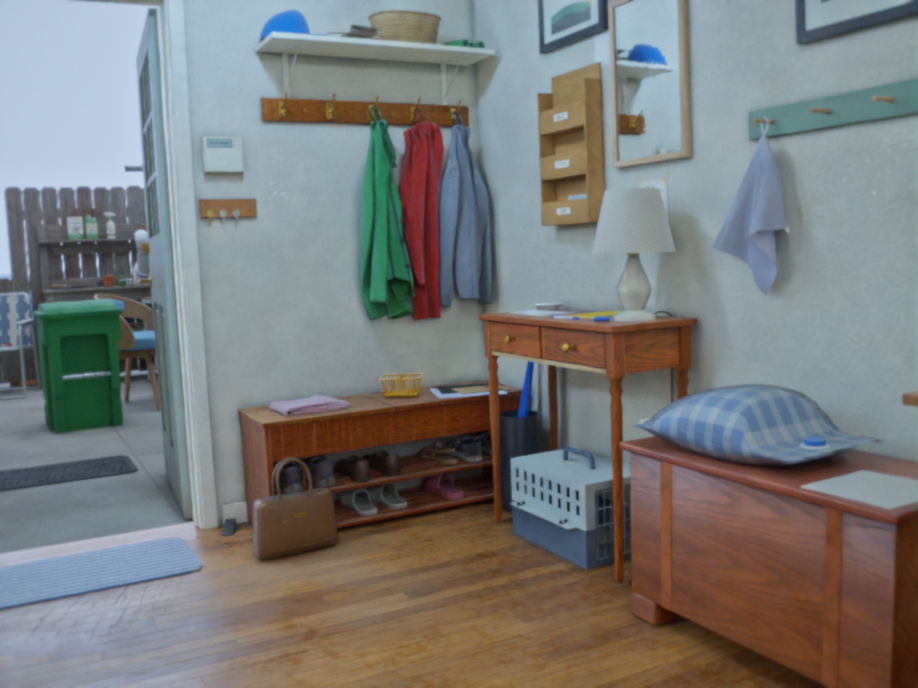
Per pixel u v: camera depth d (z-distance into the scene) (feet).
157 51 10.805
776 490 6.230
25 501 12.690
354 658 7.346
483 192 12.124
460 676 6.958
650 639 7.465
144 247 13.476
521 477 10.190
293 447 10.347
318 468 10.735
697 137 8.711
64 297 24.300
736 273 8.416
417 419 11.097
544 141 10.786
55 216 25.731
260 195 11.142
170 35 10.419
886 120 6.831
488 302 12.302
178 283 10.906
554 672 6.956
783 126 7.676
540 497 9.867
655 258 9.436
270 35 10.331
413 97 12.041
